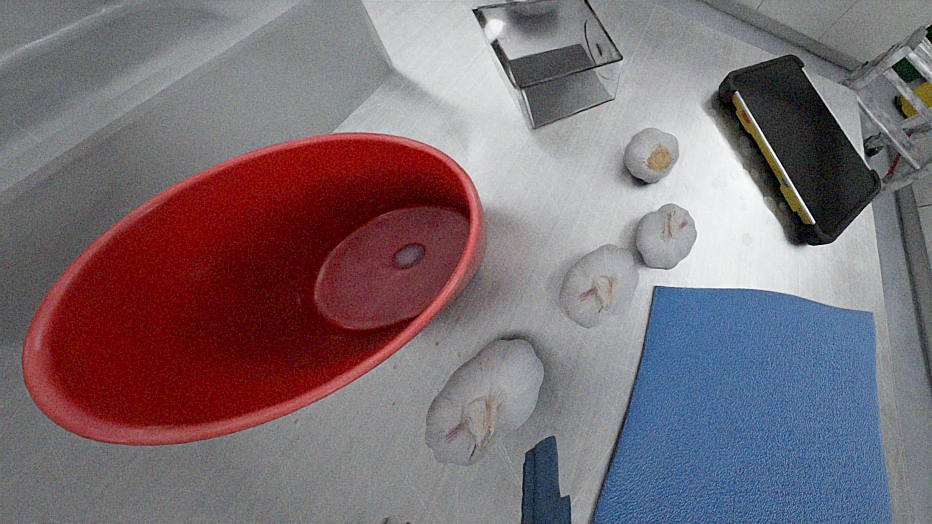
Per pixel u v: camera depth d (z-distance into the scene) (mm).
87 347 96
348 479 149
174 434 92
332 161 146
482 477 167
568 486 179
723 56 409
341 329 164
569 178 256
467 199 153
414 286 183
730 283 274
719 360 239
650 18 383
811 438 242
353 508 146
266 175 132
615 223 255
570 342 208
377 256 182
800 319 282
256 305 141
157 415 95
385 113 222
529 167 246
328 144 139
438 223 201
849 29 1729
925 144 1592
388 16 252
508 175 238
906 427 1118
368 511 148
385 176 169
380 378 167
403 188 183
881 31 1716
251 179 129
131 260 107
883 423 276
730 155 339
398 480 155
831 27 1731
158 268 113
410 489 155
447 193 189
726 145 343
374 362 115
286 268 156
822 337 284
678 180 298
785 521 212
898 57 996
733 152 343
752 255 296
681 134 324
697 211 292
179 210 115
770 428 233
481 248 164
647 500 187
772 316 272
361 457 153
